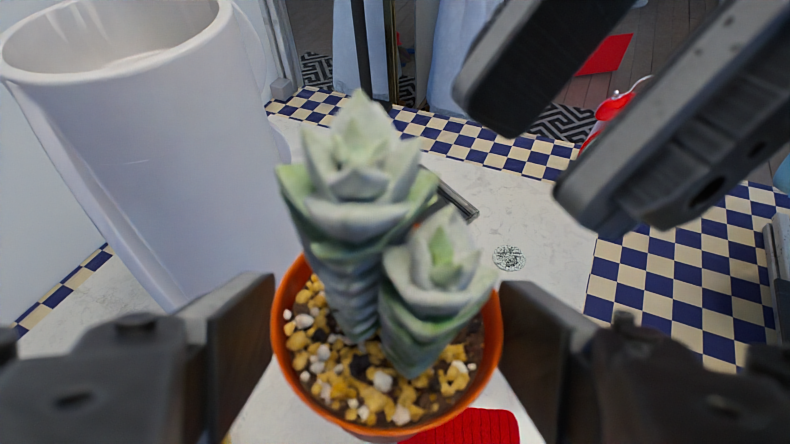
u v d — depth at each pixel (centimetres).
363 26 59.4
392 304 7.6
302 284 11.2
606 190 6.3
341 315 9.3
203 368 6.5
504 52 8.0
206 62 23.4
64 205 48.0
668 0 271.0
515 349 9.0
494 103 8.8
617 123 6.2
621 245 50.2
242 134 27.6
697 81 5.5
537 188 57.1
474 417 34.6
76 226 50.0
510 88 8.7
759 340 41.7
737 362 40.3
